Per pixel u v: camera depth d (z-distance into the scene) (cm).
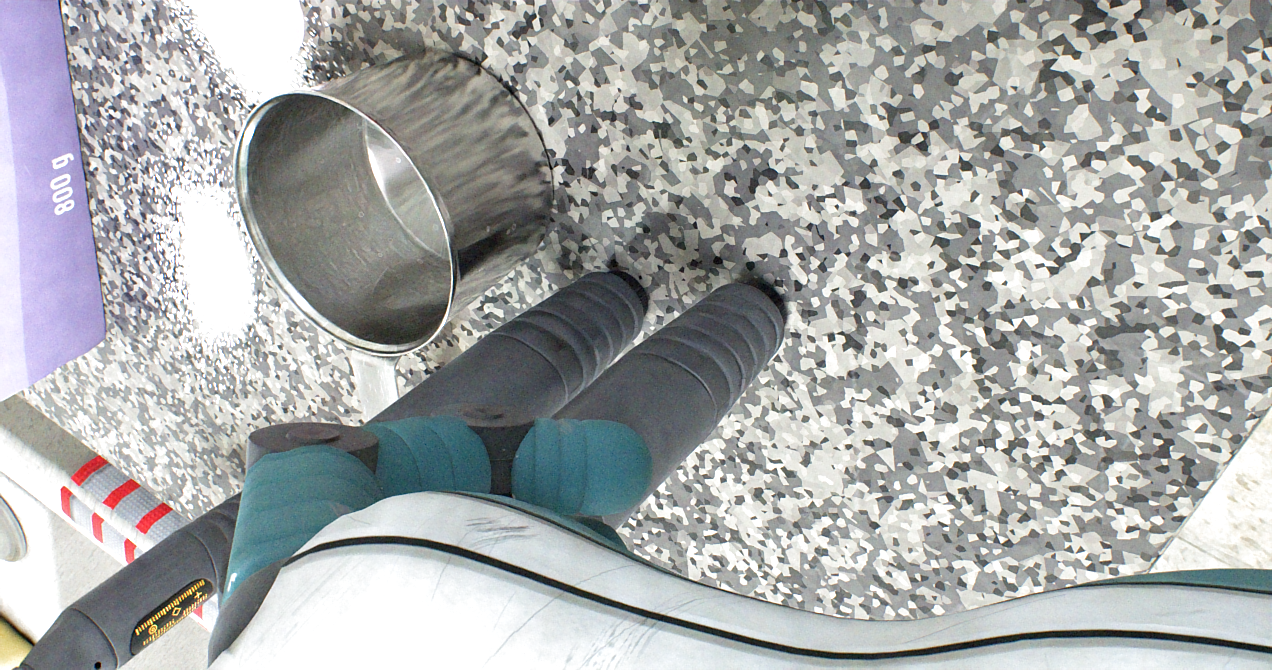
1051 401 31.4
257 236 37.4
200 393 52.8
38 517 72.6
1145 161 27.5
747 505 38.7
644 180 35.1
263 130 35.9
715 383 30.7
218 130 44.3
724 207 34.1
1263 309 27.6
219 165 45.1
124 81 45.9
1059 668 7.2
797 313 34.4
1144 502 31.3
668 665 8.4
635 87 33.9
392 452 15.5
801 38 30.6
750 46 31.4
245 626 10.3
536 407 32.2
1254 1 24.9
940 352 32.5
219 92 43.3
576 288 35.5
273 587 10.2
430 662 8.9
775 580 39.5
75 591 78.6
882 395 34.1
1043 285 30.1
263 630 9.9
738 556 39.9
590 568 9.3
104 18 44.9
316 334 46.6
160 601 45.9
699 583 9.5
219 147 44.7
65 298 51.7
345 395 47.3
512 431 16.8
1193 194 27.3
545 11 34.3
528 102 36.1
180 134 45.5
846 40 30.0
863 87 30.3
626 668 8.4
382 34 38.0
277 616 9.9
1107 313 29.5
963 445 33.4
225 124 43.9
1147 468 30.8
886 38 29.4
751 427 37.1
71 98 47.9
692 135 33.6
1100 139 27.8
